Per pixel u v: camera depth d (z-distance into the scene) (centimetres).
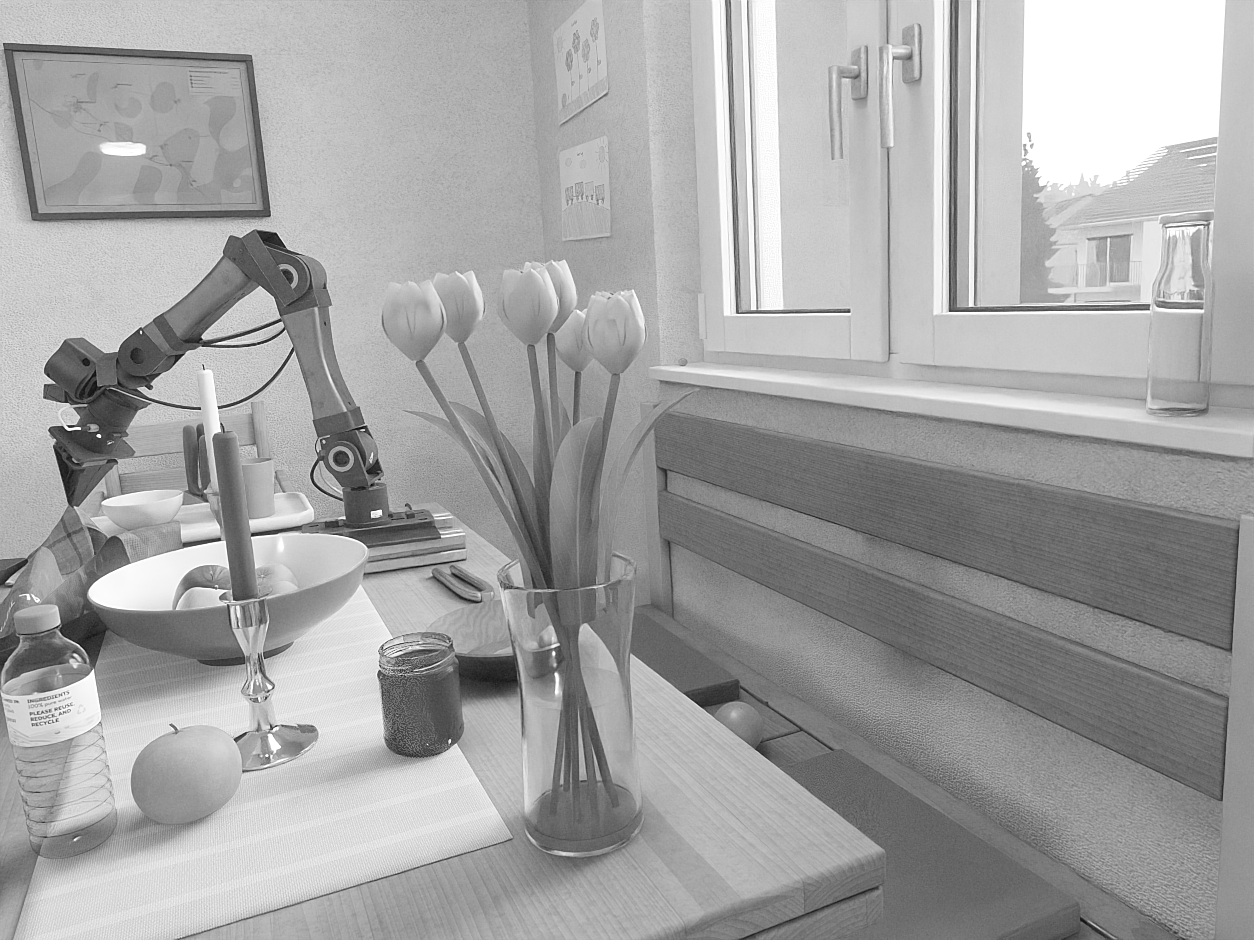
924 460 119.3
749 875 59.5
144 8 198.4
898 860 101.5
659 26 178.6
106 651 106.5
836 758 124.0
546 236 239.7
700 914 56.1
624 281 199.6
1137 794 98.2
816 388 136.2
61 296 199.3
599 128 201.6
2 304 195.1
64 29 193.1
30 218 195.1
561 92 218.2
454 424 56.4
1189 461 88.3
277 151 212.9
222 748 69.1
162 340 131.9
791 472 145.4
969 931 89.9
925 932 90.1
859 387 130.0
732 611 173.9
